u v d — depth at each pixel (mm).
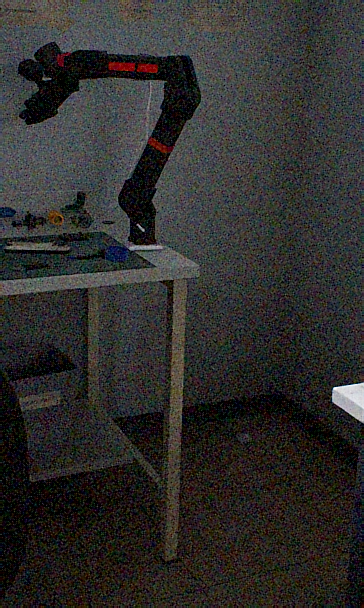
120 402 2752
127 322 2679
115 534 2254
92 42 2383
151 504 2399
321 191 2666
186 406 2866
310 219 2737
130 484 2501
